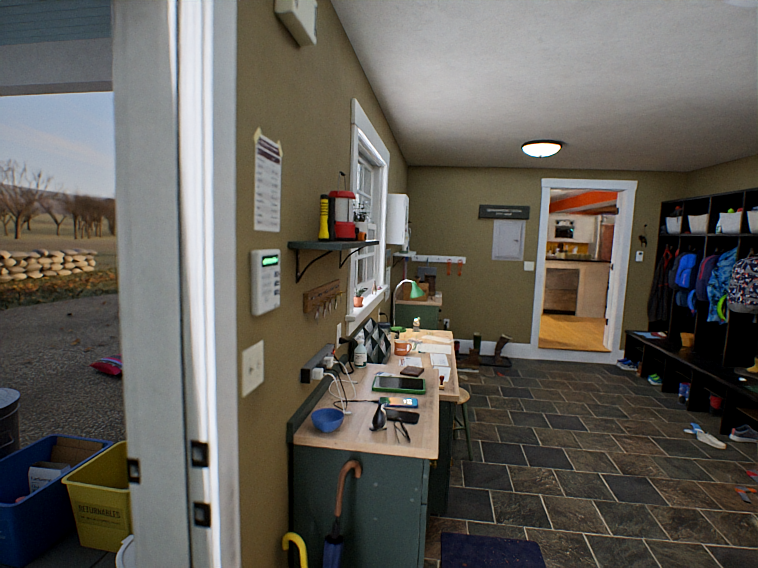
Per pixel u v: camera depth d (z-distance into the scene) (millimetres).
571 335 5905
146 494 872
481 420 3455
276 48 1076
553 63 2016
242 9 886
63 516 1945
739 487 2531
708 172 4407
